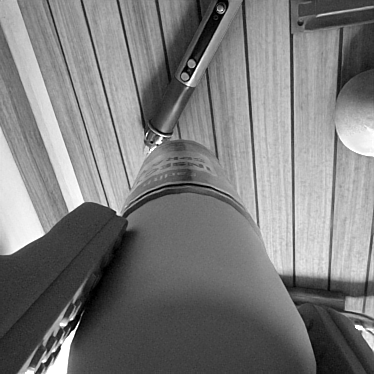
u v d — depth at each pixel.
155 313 0.051
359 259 0.503
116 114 0.514
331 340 0.065
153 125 0.465
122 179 0.570
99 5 0.443
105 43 0.465
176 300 0.051
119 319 0.051
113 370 0.053
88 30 0.465
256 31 0.401
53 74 0.514
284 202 0.497
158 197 0.092
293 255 0.537
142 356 0.053
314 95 0.414
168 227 0.071
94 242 0.059
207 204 0.085
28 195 0.540
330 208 0.479
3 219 0.497
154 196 0.093
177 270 0.054
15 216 0.517
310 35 0.385
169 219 0.075
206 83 0.449
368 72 0.362
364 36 0.370
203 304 0.051
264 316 0.052
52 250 0.050
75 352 0.054
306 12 0.347
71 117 0.542
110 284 0.058
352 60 0.384
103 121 0.526
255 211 0.519
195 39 0.399
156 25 0.433
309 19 0.376
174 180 0.101
